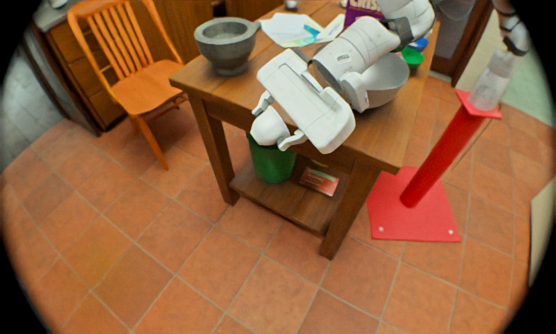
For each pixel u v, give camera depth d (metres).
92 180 1.486
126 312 1.025
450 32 1.945
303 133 0.381
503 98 2.017
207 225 1.299
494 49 1.698
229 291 1.096
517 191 1.395
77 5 1.082
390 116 0.631
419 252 1.190
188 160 1.581
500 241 1.200
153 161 1.580
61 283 1.083
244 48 0.669
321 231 1.043
